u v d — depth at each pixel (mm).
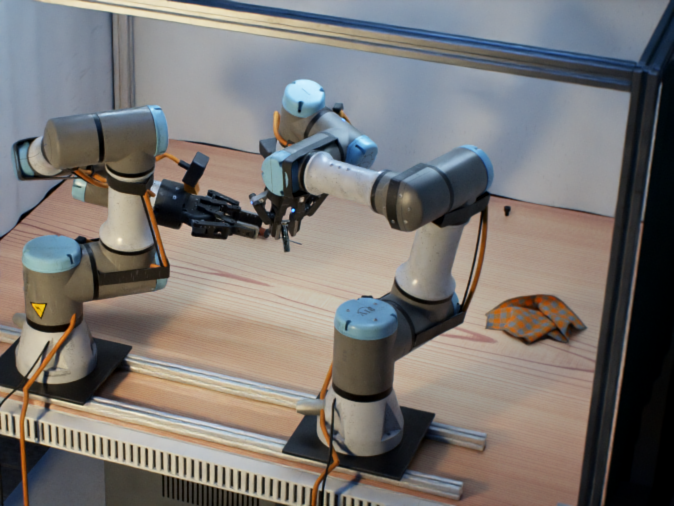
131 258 2657
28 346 2705
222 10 2262
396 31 2191
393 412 2545
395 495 2508
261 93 3431
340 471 2549
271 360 2818
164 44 3459
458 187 2398
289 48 3364
